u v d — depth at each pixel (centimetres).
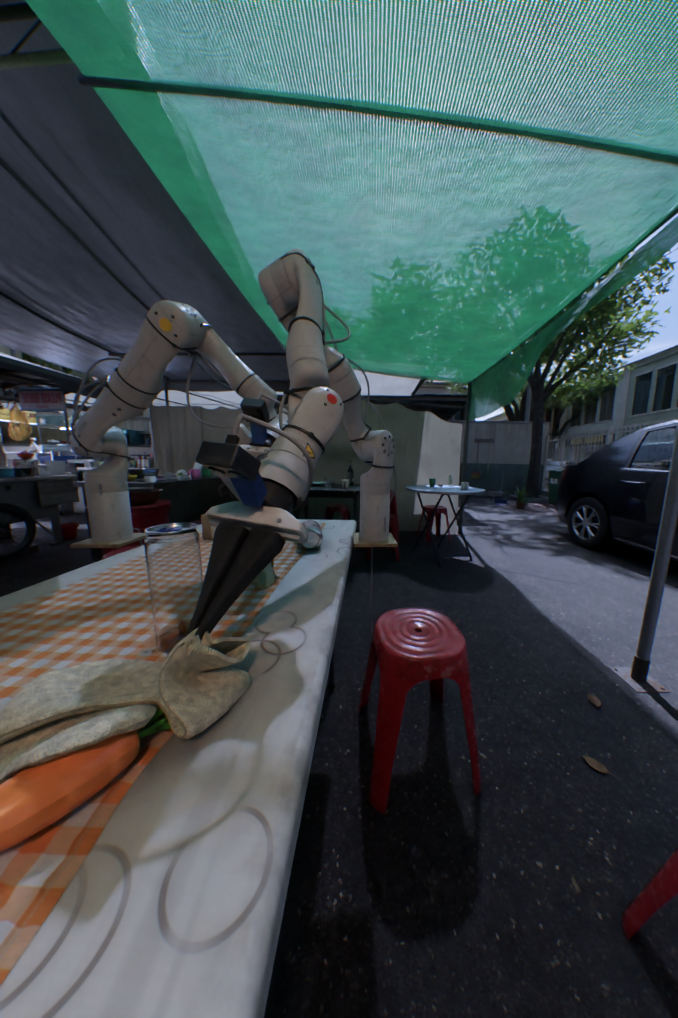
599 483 300.5
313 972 48.2
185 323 56.5
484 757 88.2
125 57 82.3
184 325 56.6
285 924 53.8
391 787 79.5
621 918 54.4
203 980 11.6
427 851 65.6
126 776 19.7
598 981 46.9
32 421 684.1
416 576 234.4
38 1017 10.3
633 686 116.7
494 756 88.6
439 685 108.2
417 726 99.0
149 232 197.4
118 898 13.9
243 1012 11.0
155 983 11.4
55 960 11.8
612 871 61.6
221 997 11.2
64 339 325.9
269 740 23.0
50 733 21.8
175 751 21.8
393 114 87.6
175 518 241.7
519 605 187.4
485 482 844.1
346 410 68.6
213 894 14.3
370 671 102.3
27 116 137.2
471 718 78.0
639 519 251.2
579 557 288.6
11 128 141.2
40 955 11.9
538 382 715.4
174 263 221.2
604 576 238.5
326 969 48.6
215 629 38.2
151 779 19.7
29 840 15.8
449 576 235.3
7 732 20.0
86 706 22.5
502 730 97.6
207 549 72.9
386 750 73.9
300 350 44.8
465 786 79.9
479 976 47.9
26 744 20.8
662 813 72.4
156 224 192.1
